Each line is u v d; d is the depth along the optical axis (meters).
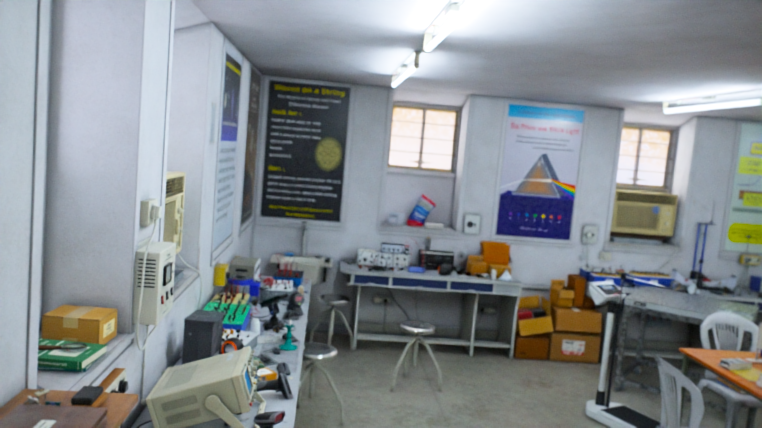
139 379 2.509
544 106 6.179
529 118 6.176
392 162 6.502
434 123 6.493
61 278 2.270
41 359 1.898
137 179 2.255
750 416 4.571
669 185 6.667
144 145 2.330
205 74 3.396
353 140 6.075
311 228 6.128
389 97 6.052
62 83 2.202
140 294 2.283
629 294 5.379
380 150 6.104
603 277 6.006
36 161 1.461
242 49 4.329
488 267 6.081
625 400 5.117
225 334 3.323
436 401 4.760
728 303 5.356
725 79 3.856
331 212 6.125
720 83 4.036
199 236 3.481
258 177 6.036
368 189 6.134
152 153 2.444
